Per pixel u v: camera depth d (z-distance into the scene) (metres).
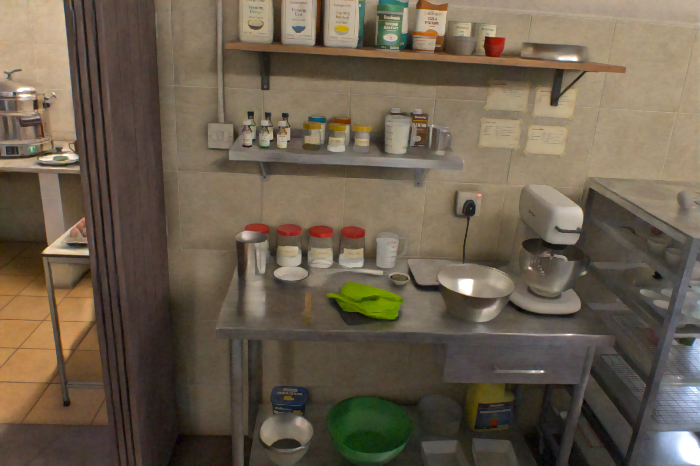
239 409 1.752
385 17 1.644
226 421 2.384
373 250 2.154
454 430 2.195
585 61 1.885
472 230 2.149
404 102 1.970
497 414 2.203
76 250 2.311
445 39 1.905
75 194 3.610
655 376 1.600
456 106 1.985
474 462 2.063
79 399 2.571
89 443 2.311
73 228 2.384
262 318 1.674
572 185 2.109
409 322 1.703
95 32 1.380
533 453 2.411
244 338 1.629
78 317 3.260
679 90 2.009
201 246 2.109
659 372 1.596
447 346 1.684
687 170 2.115
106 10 1.391
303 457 2.039
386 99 1.963
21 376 2.701
